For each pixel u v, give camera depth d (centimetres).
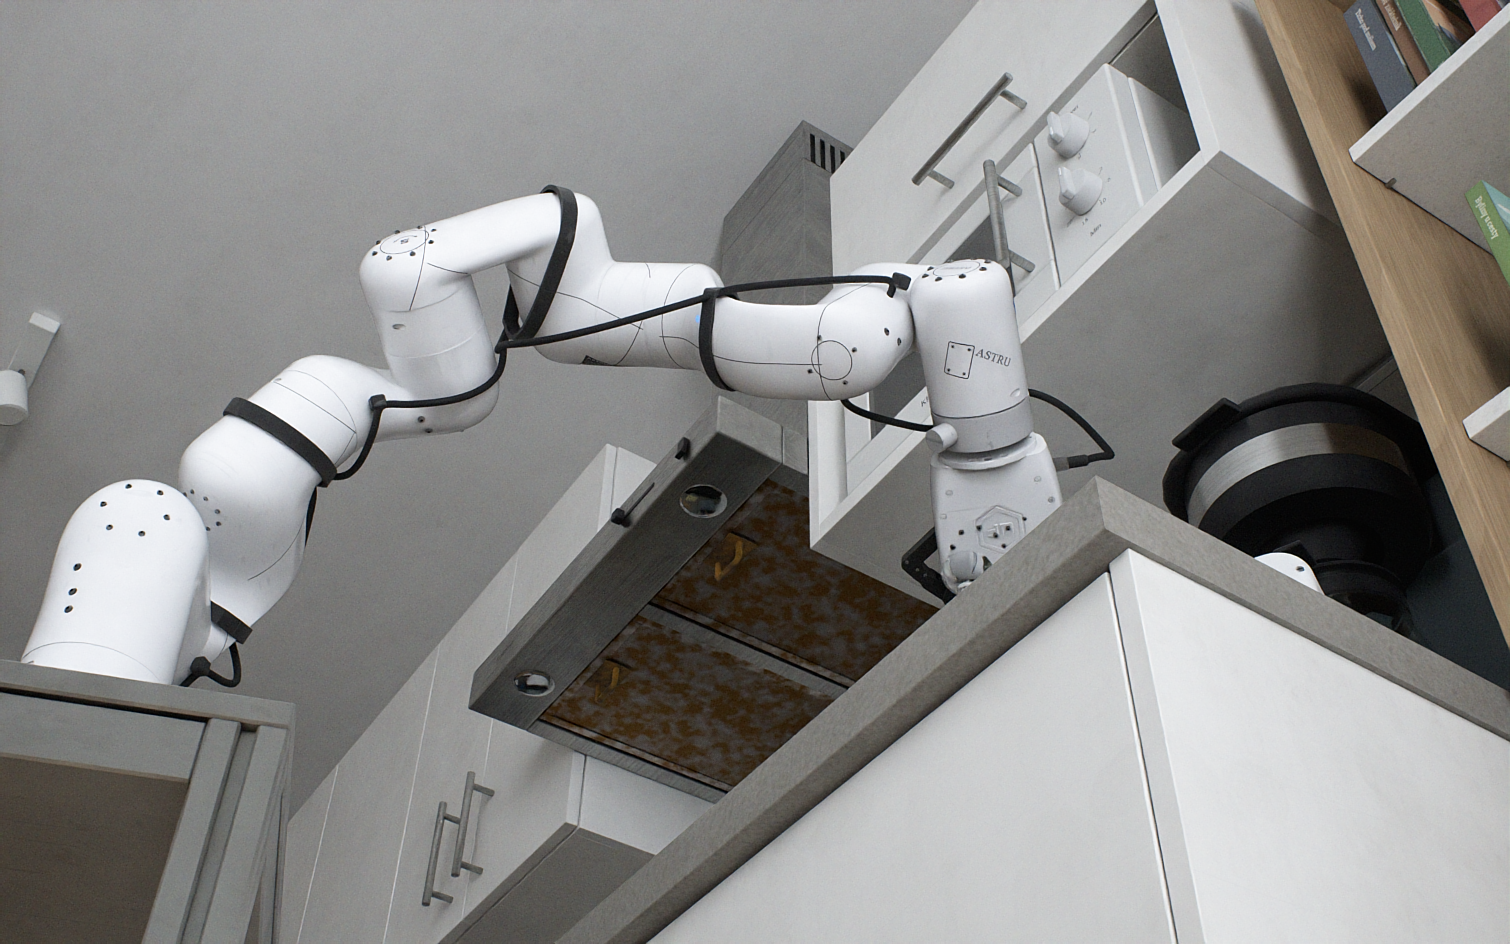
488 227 129.8
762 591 197.9
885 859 96.6
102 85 270.8
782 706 213.7
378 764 299.9
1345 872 81.8
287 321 305.3
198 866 77.8
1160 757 79.8
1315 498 124.7
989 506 127.2
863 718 101.3
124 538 112.6
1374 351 154.7
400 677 379.3
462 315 130.8
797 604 199.5
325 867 302.2
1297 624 93.3
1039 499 126.7
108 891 95.5
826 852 102.5
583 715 215.9
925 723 98.8
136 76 269.5
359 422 129.8
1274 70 161.9
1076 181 155.7
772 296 251.1
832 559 193.7
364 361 311.8
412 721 292.4
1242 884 76.4
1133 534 89.2
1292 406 129.6
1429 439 114.9
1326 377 157.1
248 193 285.3
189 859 77.9
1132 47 173.3
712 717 215.7
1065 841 83.3
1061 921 81.1
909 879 93.7
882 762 101.2
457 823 245.9
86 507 114.5
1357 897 81.1
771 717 215.4
